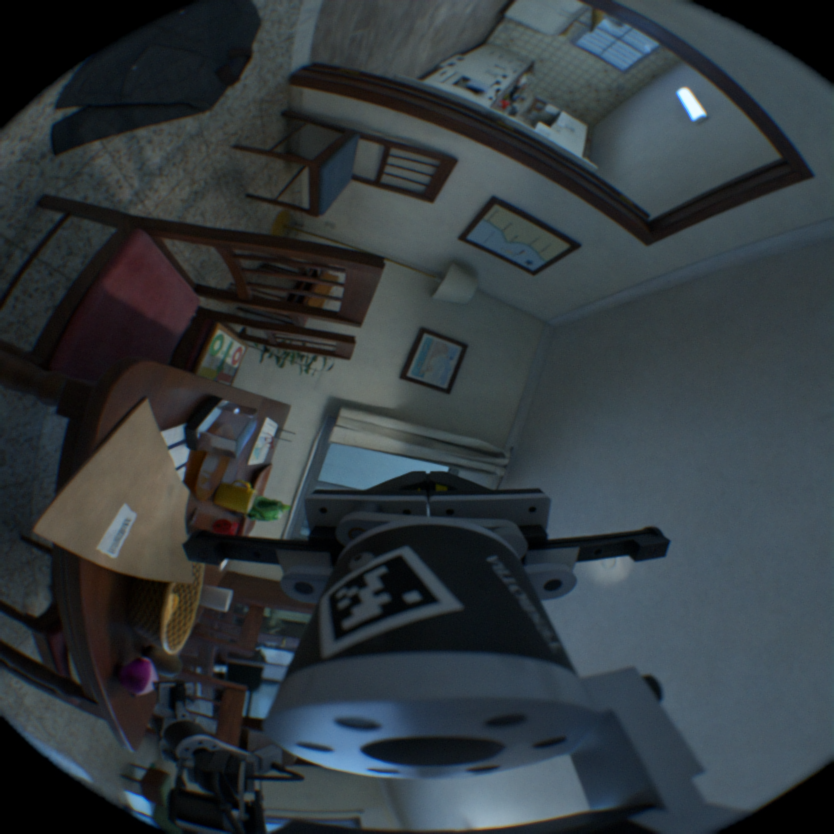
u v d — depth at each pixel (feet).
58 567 0.753
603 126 9.828
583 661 3.920
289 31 1.162
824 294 2.421
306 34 1.400
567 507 6.032
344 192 5.183
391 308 7.545
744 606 2.429
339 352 4.346
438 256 7.120
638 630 3.487
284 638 5.621
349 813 3.635
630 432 5.310
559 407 7.537
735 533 3.001
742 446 3.342
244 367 6.411
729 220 3.195
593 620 4.244
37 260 1.204
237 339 3.566
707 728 1.687
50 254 1.312
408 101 2.748
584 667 3.831
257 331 6.473
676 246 4.327
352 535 0.274
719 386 3.918
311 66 2.177
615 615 3.959
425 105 2.836
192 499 1.761
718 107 3.524
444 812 3.158
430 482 0.517
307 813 3.167
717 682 2.081
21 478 1.721
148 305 1.665
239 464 2.826
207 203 3.098
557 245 5.490
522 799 2.490
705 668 2.341
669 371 4.894
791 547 2.277
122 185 1.590
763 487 2.893
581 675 3.774
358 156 4.079
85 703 0.590
